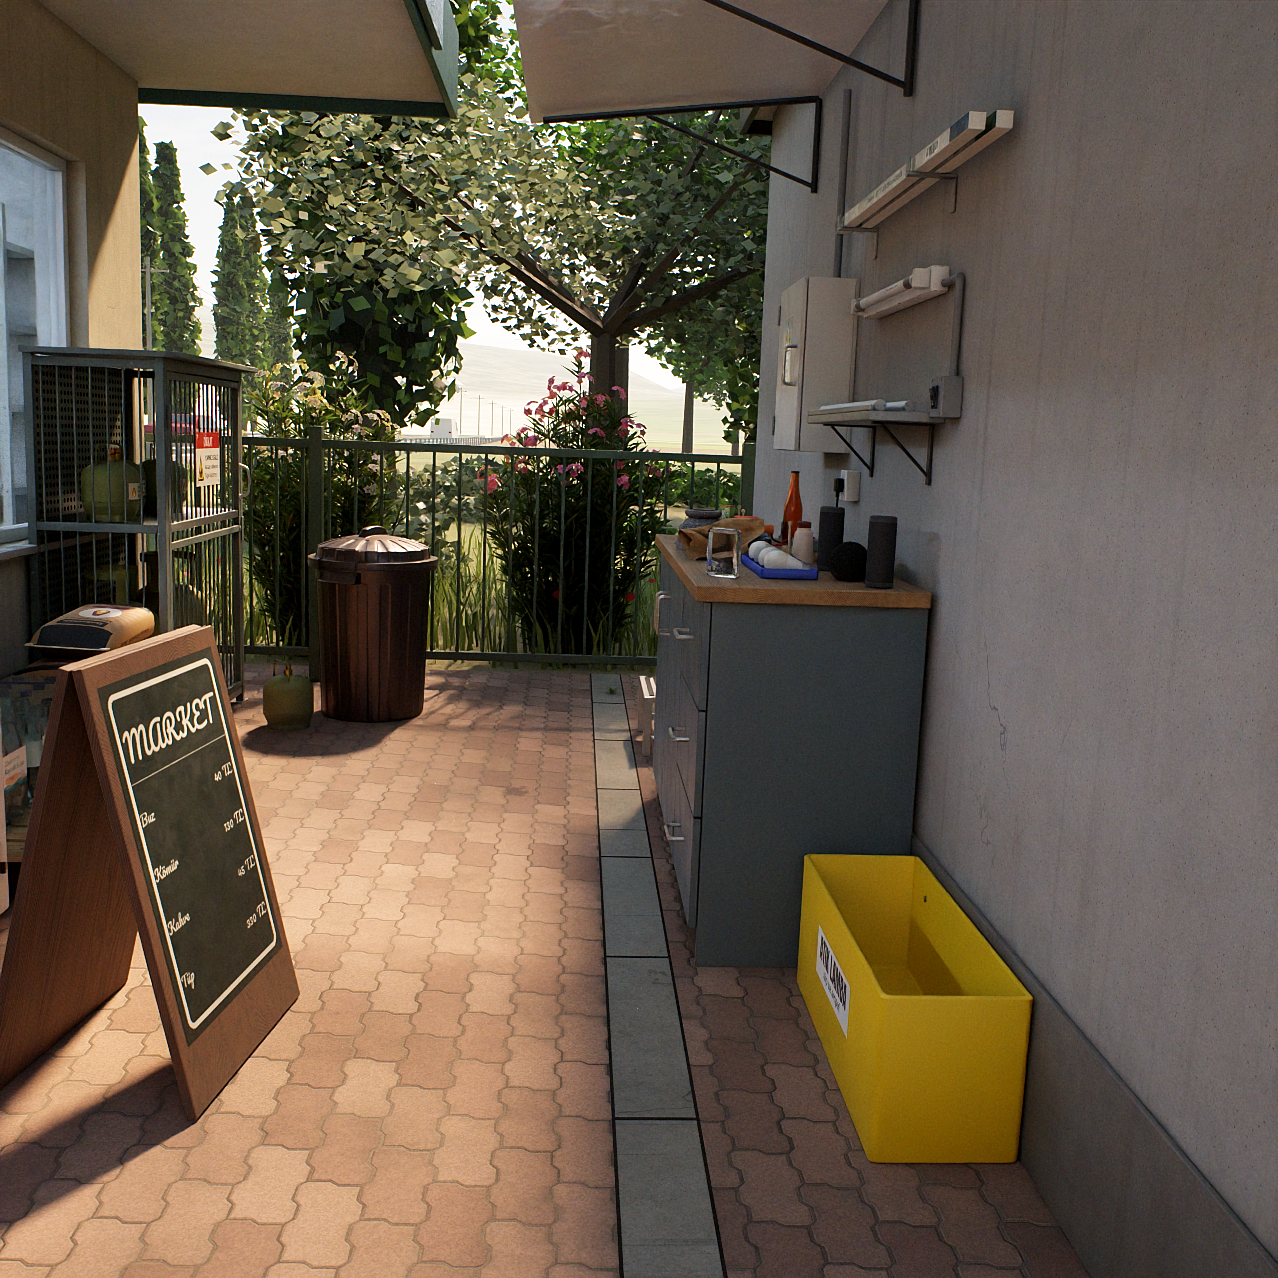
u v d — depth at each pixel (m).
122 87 5.056
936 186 2.840
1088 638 1.930
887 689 2.778
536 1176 2.019
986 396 2.450
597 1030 2.529
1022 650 2.213
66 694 2.042
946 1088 2.075
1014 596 2.262
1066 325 2.054
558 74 3.744
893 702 2.783
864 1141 2.122
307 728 4.959
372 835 3.687
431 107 5.405
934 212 2.851
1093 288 1.948
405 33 4.472
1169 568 1.672
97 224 4.849
